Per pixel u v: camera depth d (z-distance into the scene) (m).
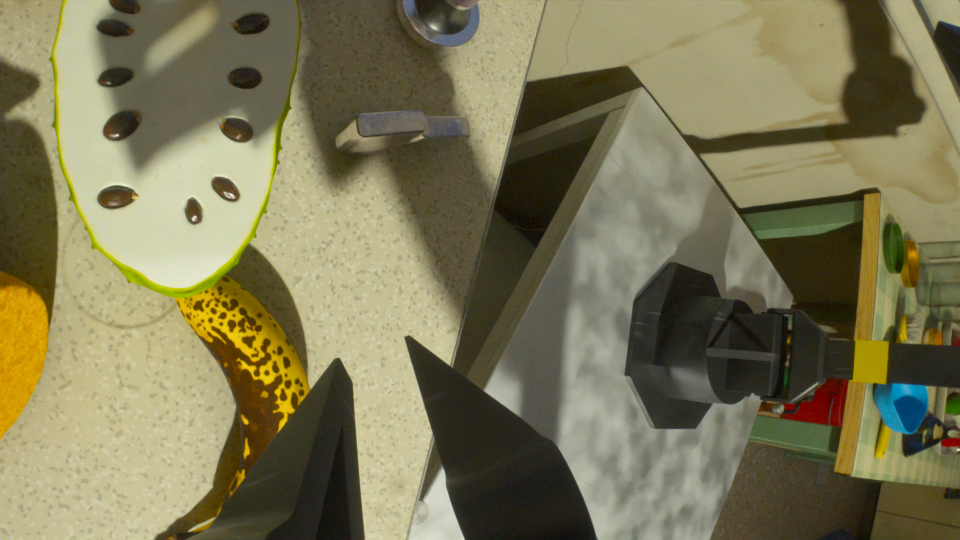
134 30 0.191
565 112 0.861
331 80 0.301
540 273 0.562
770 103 0.675
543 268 0.563
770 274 0.808
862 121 0.639
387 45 0.321
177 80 0.202
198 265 0.207
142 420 0.240
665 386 0.634
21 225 0.211
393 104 0.323
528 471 0.082
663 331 0.625
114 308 0.236
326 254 0.298
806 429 0.774
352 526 0.120
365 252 0.311
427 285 0.332
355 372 0.305
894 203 0.808
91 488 0.224
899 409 0.737
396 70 0.324
